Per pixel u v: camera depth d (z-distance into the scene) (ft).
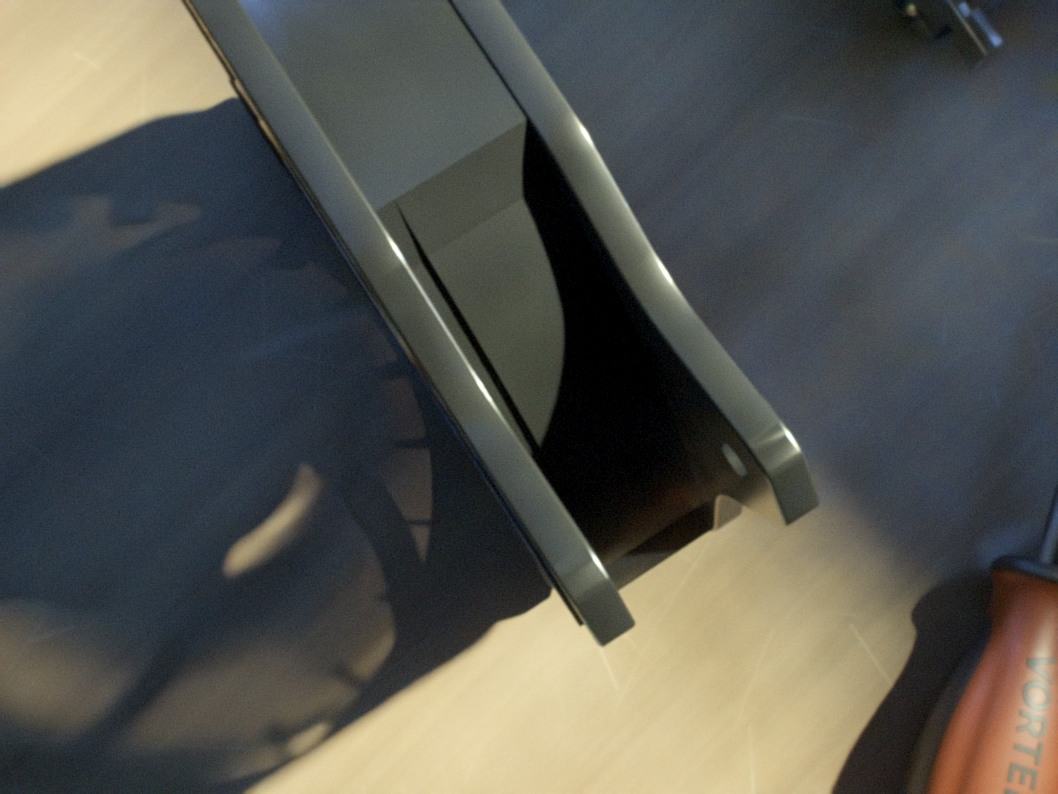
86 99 0.727
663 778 0.678
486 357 0.342
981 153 0.731
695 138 0.730
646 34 0.738
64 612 0.686
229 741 0.677
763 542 0.697
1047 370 0.713
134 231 0.717
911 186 0.727
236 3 0.322
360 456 0.700
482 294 0.333
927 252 0.722
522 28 0.738
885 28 0.741
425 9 0.324
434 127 0.319
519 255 0.333
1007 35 0.741
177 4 0.737
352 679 0.683
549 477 0.372
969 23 0.682
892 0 0.744
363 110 0.320
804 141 0.730
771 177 0.727
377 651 0.685
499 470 0.317
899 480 0.703
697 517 0.436
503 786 0.676
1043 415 0.709
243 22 0.322
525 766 0.678
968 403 0.710
